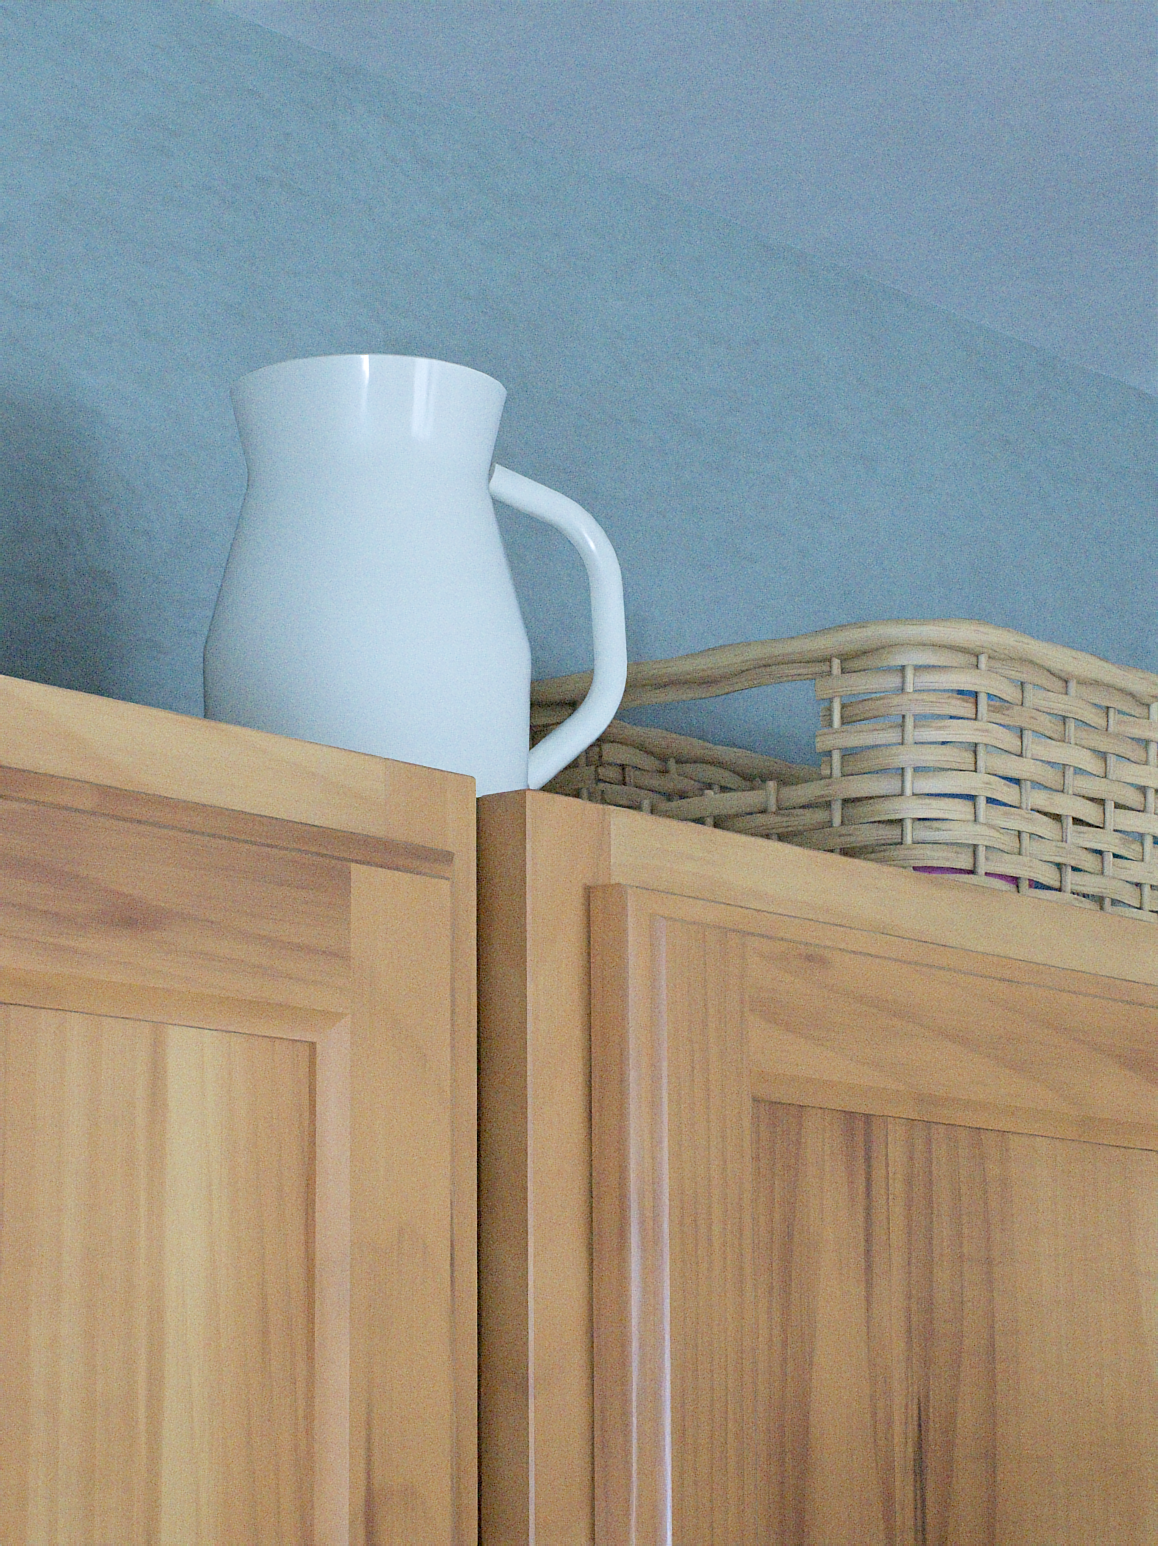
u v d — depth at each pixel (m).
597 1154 1.106
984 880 1.392
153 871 0.957
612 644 1.340
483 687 1.272
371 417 1.284
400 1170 1.014
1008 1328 1.242
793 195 1.724
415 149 1.588
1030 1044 1.258
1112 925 1.347
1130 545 1.999
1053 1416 1.256
